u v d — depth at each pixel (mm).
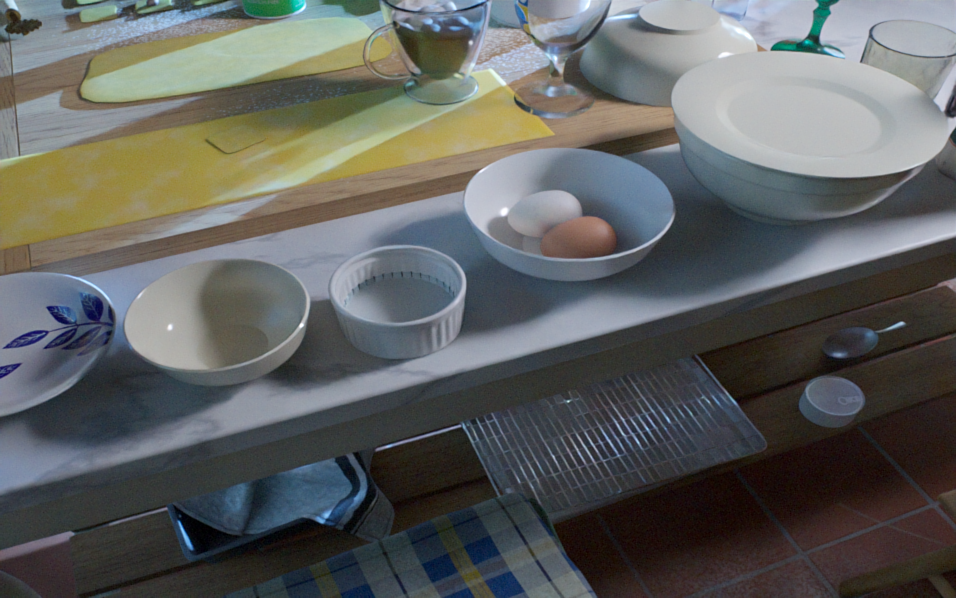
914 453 1467
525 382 745
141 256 647
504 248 579
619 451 1259
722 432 1260
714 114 643
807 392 1292
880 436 1496
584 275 590
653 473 1230
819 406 1272
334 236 675
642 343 764
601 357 757
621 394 1341
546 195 640
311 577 821
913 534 1349
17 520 639
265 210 665
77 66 843
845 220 687
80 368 540
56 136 747
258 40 876
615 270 595
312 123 757
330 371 569
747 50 777
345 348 585
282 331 580
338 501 1122
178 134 745
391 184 689
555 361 604
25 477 506
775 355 1402
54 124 762
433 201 708
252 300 597
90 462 514
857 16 968
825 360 1393
